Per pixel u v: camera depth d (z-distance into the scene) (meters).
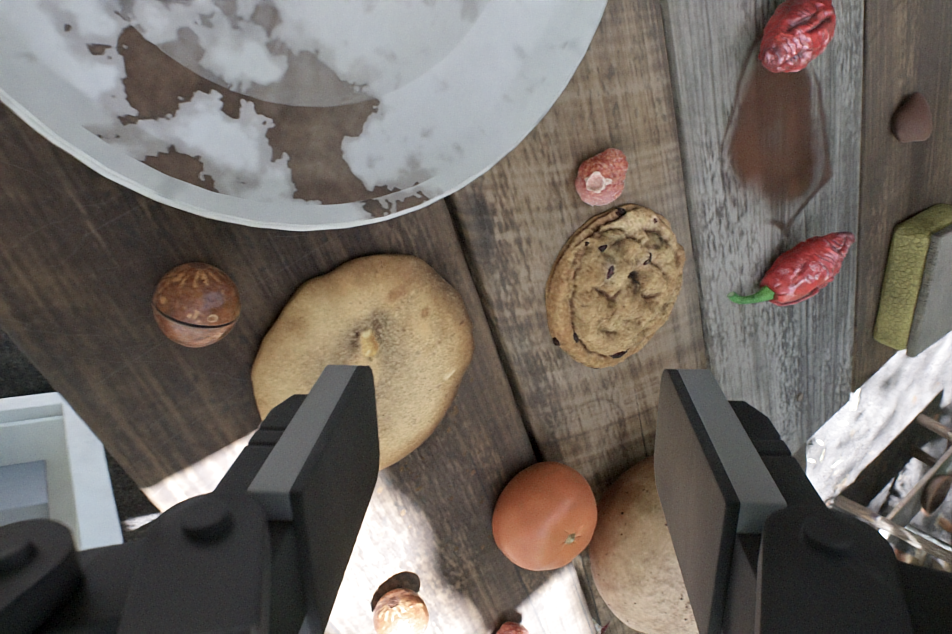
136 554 0.072
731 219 0.351
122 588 0.067
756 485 0.076
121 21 0.172
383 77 0.217
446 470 0.300
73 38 0.164
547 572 0.371
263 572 0.063
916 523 3.225
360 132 0.216
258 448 0.092
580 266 0.292
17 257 0.182
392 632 0.287
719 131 0.322
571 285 0.290
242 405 0.235
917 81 0.408
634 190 0.304
